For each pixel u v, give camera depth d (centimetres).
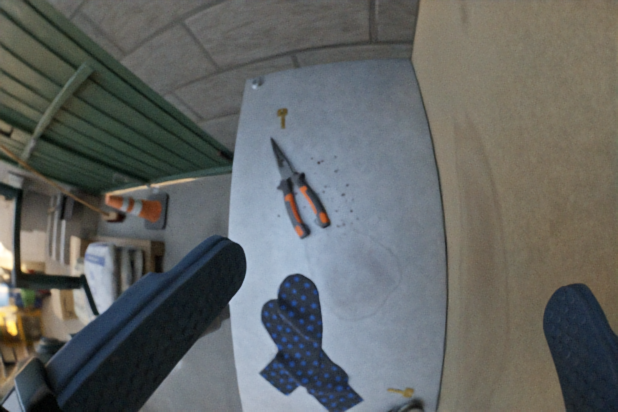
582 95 7.3
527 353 12.7
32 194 110.3
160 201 141.1
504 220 20.1
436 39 30.6
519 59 13.0
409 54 47.6
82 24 19.8
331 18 38.2
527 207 15.9
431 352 34.9
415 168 42.7
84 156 82.5
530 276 14.9
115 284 88.7
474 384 21.0
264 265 43.9
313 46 46.2
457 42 23.8
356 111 47.3
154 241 125.8
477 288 26.0
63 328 152.3
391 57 49.3
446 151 37.0
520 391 11.5
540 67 10.7
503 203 20.3
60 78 31.7
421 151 43.2
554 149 11.5
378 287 39.5
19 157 55.3
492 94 19.3
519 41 12.0
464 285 30.5
